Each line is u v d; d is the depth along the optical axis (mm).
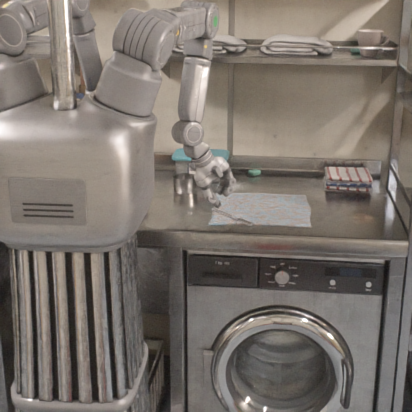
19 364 1585
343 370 2010
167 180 2381
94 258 1482
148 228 1924
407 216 2157
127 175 1408
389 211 2083
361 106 2404
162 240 1919
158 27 1444
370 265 1952
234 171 2486
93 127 1387
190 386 2135
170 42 1485
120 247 1529
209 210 2078
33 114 1442
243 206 2113
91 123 1398
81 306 1511
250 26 2364
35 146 1375
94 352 1563
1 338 2104
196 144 1828
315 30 2345
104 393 1564
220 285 1991
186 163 2507
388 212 2074
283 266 1981
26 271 1501
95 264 1486
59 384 1561
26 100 1496
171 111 2481
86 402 1566
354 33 2334
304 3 2323
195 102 1813
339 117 2423
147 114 1518
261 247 1894
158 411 2571
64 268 1489
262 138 2474
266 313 2002
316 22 2337
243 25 2365
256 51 2254
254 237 1888
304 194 2240
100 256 1483
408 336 2090
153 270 2656
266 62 2092
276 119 2449
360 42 2110
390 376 1996
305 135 2455
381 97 2388
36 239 1439
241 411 2092
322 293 1997
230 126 2472
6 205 1412
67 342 1535
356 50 2198
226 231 1907
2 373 2135
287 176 2441
